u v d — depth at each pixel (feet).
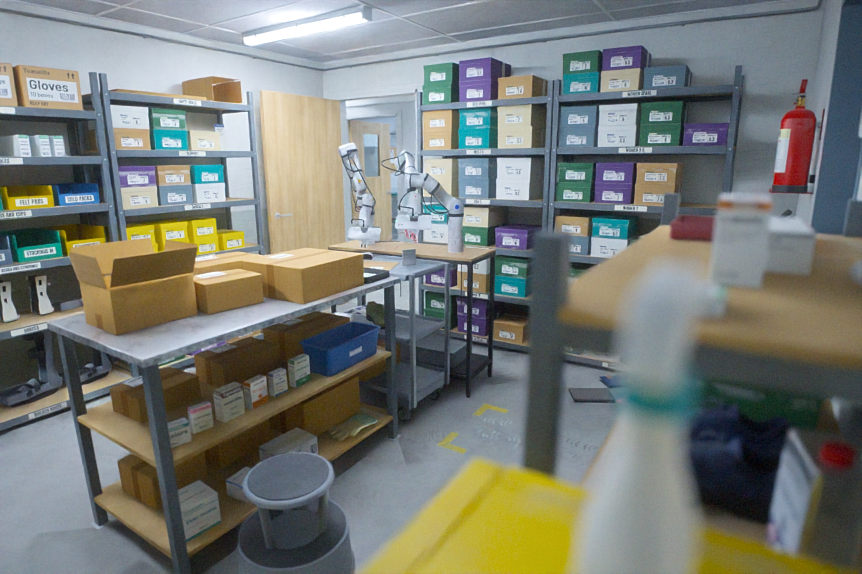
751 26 10.083
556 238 1.729
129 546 6.332
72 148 10.415
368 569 1.318
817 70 9.330
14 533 6.499
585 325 1.750
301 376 7.225
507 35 12.767
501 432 9.139
